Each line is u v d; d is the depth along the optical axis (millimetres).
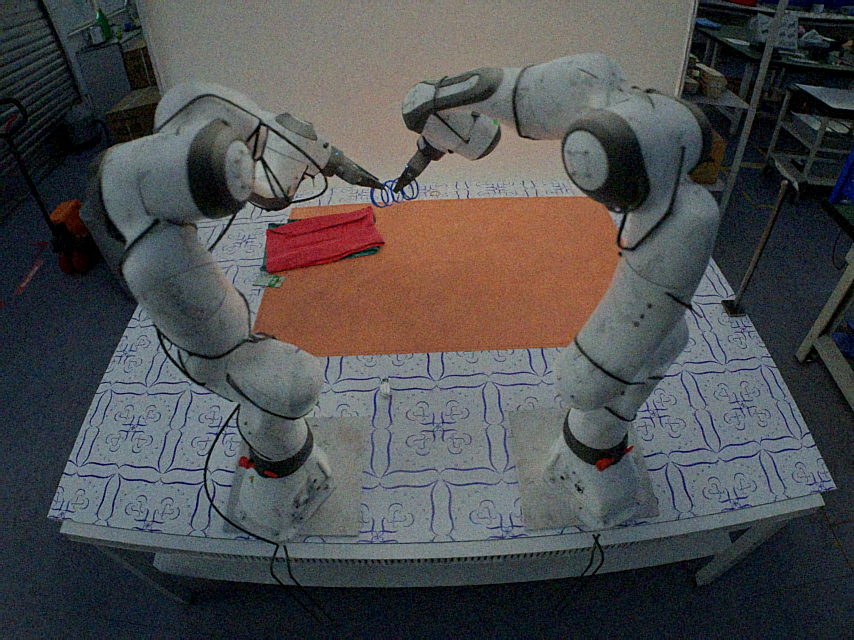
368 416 1098
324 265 1478
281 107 1567
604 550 895
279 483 872
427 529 909
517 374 1162
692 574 1437
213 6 1296
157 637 1349
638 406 782
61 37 3944
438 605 1449
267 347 715
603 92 546
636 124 493
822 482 888
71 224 2757
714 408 1057
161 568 1309
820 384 1932
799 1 5442
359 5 1334
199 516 931
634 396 777
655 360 702
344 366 1202
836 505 1522
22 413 2007
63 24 4039
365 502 953
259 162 863
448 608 1441
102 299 2576
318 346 1250
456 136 839
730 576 1409
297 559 888
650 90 575
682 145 516
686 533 863
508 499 944
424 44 1431
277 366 693
